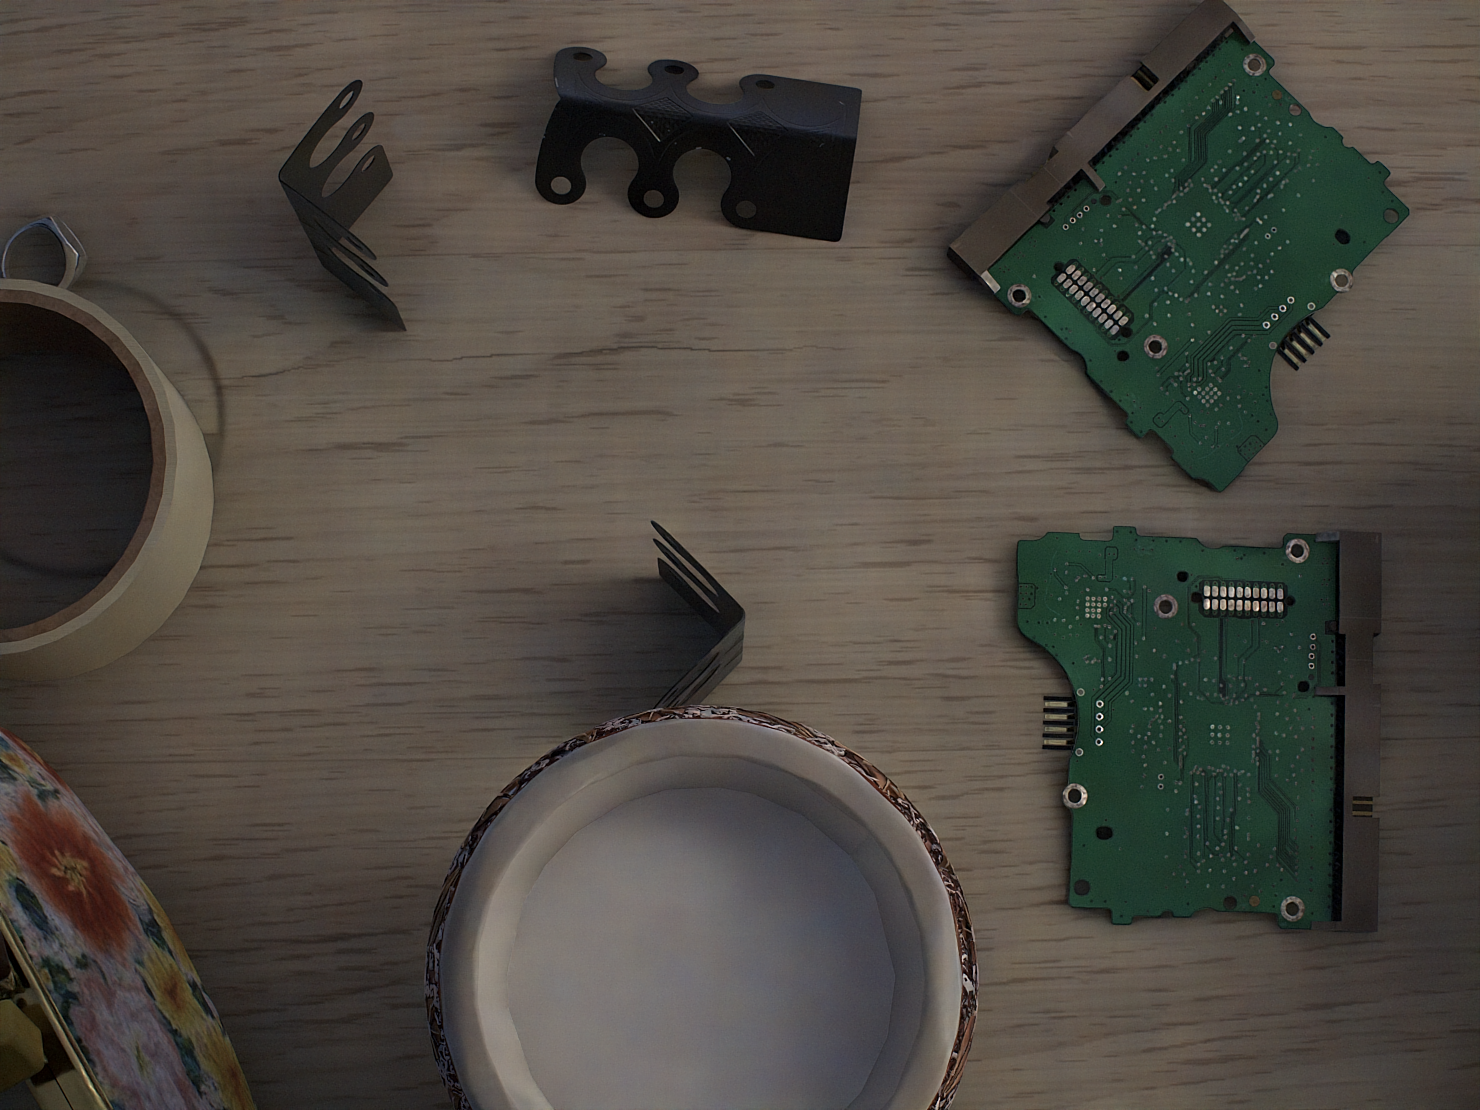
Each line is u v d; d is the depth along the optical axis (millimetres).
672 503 674
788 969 375
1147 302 680
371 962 656
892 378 680
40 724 664
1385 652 671
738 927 376
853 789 364
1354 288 685
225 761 663
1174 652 666
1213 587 669
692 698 641
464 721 665
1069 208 683
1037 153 690
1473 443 680
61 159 686
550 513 674
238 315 680
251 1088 651
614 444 676
